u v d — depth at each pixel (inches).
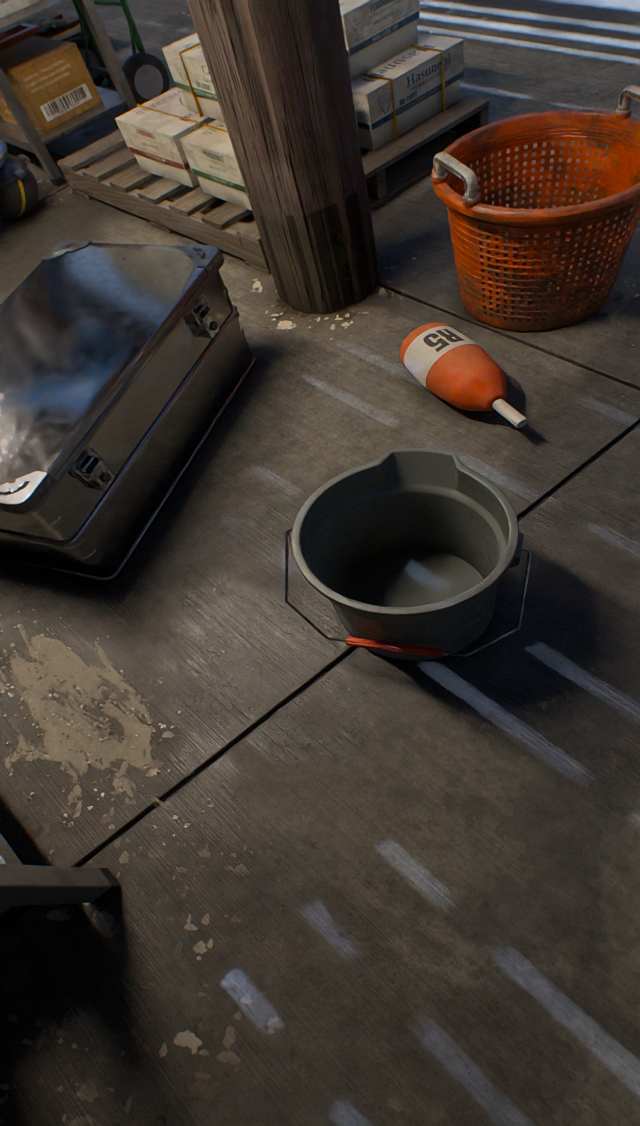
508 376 61.25
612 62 90.25
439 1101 33.85
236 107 53.36
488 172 62.01
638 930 36.42
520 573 49.81
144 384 52.81
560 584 48.76
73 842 44.30
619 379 58.93
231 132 56.83
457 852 40.08
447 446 57.85
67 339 53.25
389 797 42.50
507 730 43.59
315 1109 34.50
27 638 54.09
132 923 40.93
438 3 111.09
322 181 58.43
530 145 60.73
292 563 53.79
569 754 42.11
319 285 67.34
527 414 58.33
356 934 38.59
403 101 76.37
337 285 67.94
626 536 50.03
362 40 72.47
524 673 45.51
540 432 56.97
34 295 57.65
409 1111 33.83
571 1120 32.62
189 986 38.55
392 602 50.01
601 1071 33.44
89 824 44.79
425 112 79.71
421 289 70.36
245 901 40.55
